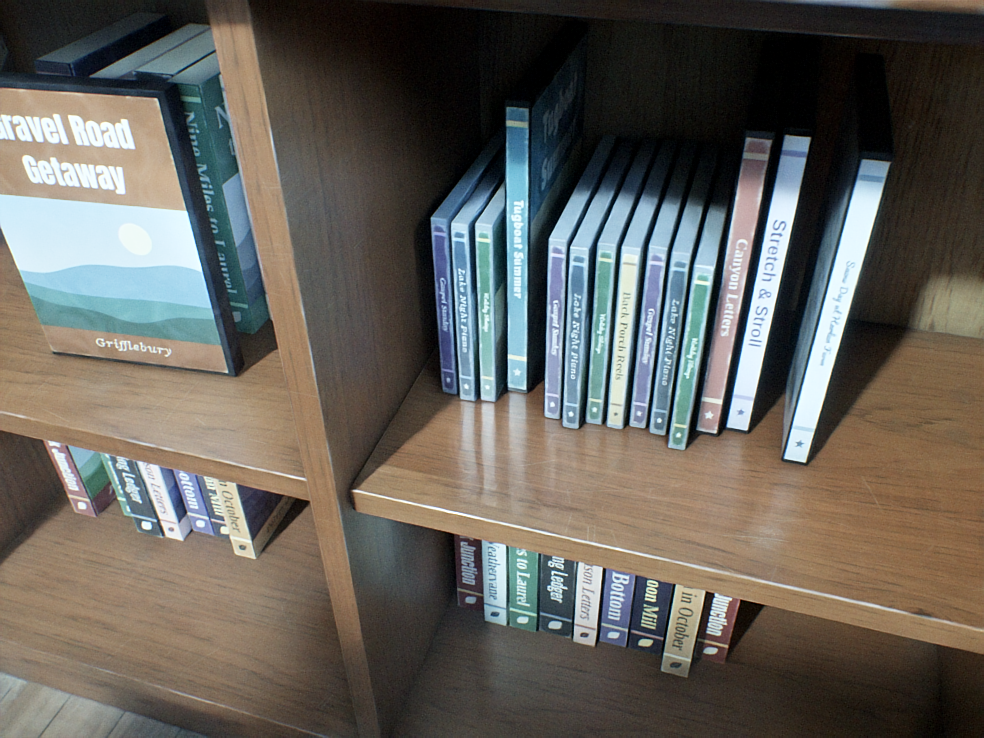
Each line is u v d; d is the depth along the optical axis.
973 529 0.459
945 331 0.598
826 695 0.678
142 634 0.732
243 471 0.509
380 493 0.487
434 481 0.494
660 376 0.494
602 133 0.587
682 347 0.467
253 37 0.326
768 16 0.269
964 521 0.464
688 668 0.685
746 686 0.685
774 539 0.456
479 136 0.611
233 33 0.327
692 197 0.492
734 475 0.494
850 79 0.489
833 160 0.504
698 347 0.463
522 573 0.686
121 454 0.536
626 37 0.545
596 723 0.662
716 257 0.441
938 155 0.531
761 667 0.698
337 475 0.473
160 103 0.458
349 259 0.440
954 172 0.535
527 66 0.575
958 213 0.549
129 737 0.753
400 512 0.488
